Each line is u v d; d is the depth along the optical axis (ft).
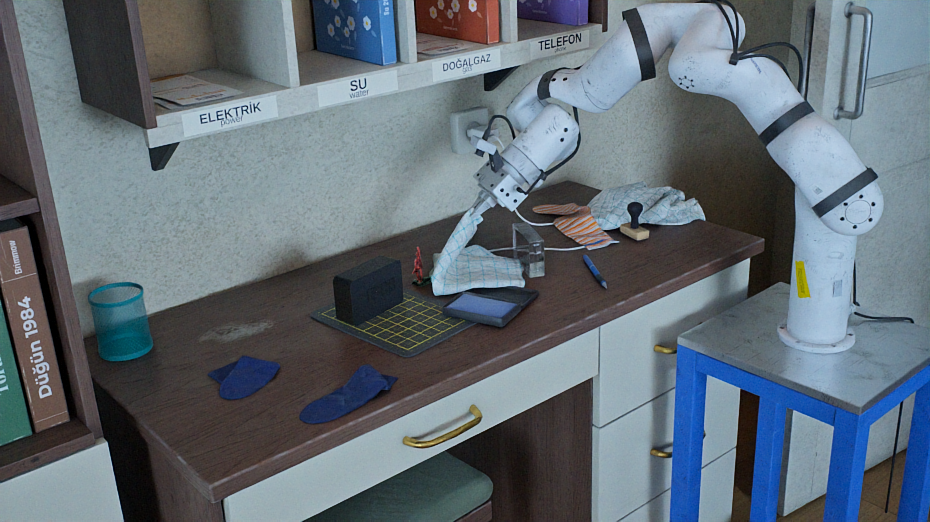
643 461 6.193
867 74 6.685
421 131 6.552
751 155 9.063
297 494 4.478
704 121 8.478
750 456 8.450
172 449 4.336
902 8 6.684
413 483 5.738
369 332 5.262
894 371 5.251
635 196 6.632
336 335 5.273
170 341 5.289
